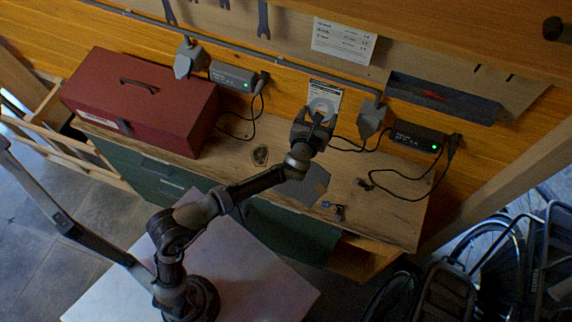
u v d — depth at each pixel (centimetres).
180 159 133.6
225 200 77.5
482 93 93.7
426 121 112.8
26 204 220.7
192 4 105.1
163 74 129.1
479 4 55.6
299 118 100.9
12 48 178.5
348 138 136.8
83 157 229.3
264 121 140.4
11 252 208.9
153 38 128.6
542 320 119.0
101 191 224.4
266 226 163.6
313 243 158.9
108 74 129.0
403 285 144.6
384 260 153.1
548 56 51.6
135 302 119.1
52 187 225.3
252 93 134.9
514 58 51.4
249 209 151.1
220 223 130.0
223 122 140.1
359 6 55.3
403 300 148.4
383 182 130.3
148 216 218.1
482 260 156.9
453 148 111.0
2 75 172.9
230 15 103.2
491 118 95.6
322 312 196.9
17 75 179.1
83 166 202.0
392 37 54.7
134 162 154.8
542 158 98.7
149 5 112.3
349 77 108.9
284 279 122.3
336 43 92.5
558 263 107.2
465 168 125.8
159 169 150.1
